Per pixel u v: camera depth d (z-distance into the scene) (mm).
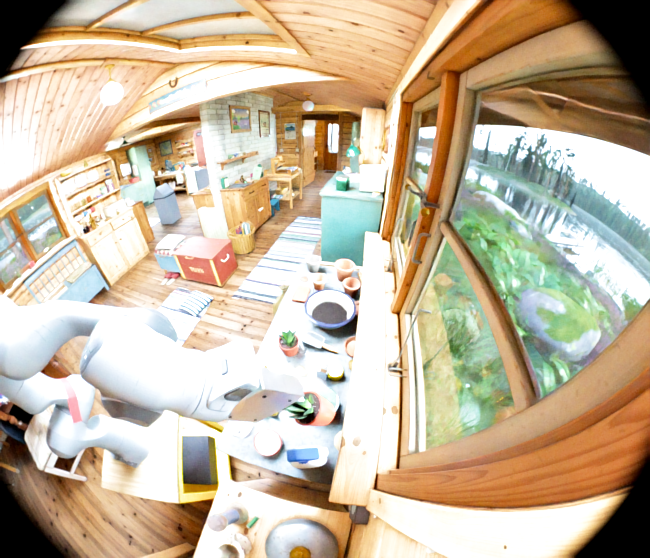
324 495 691
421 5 162
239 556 205
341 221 1337
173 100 1213
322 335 805
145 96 1174
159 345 170
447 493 122
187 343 1607
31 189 809
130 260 2426
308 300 857
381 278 908
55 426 172
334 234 1409
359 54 572
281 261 2586
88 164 1529
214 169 2367
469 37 125
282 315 882
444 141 367
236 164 2816
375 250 1093
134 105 1229
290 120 4227
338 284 1044
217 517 253
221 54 834
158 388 149
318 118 4115
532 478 51
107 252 2001
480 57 158
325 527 317
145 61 720
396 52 443
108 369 117
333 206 1282
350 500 301
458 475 124
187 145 4792
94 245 1771
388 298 810
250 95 2538
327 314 864
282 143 4654
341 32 411
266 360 711
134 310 238
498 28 73
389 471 348
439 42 199
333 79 1038
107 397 140
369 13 258
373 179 1210
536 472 51
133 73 784
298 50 659
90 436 256
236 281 2283
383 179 1183
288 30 458
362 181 1241
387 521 180
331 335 805
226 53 814
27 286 957
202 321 1813
